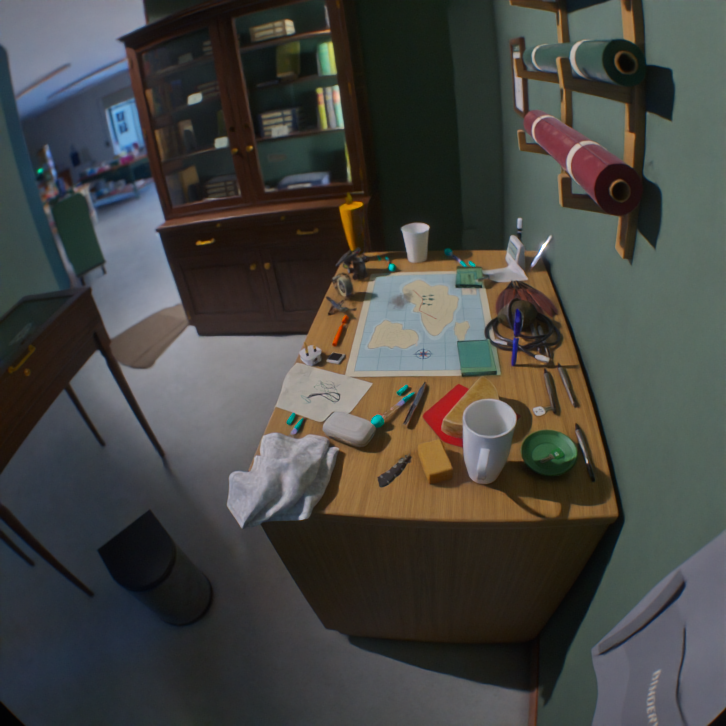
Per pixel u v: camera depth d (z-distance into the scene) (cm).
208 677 114.6
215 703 106.3
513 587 85.2
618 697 39.7
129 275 410.1
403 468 78.4
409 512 70.7
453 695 105.2
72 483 191.3
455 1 180.9
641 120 50.3
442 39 196.4
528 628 102.6
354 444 82.7
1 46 222.4
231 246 245.3
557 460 73.8
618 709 37.4
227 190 247.2
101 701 100.3
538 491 69.9
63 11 229.3
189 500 181.1
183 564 127.7
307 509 71.8
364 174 218.9
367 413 91.1
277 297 261.7
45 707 91.5
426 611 99.4
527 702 98.0
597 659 52.0
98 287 401.1
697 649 26.6
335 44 178.5
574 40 73.5
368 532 77.0
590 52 44.5
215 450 205.2
